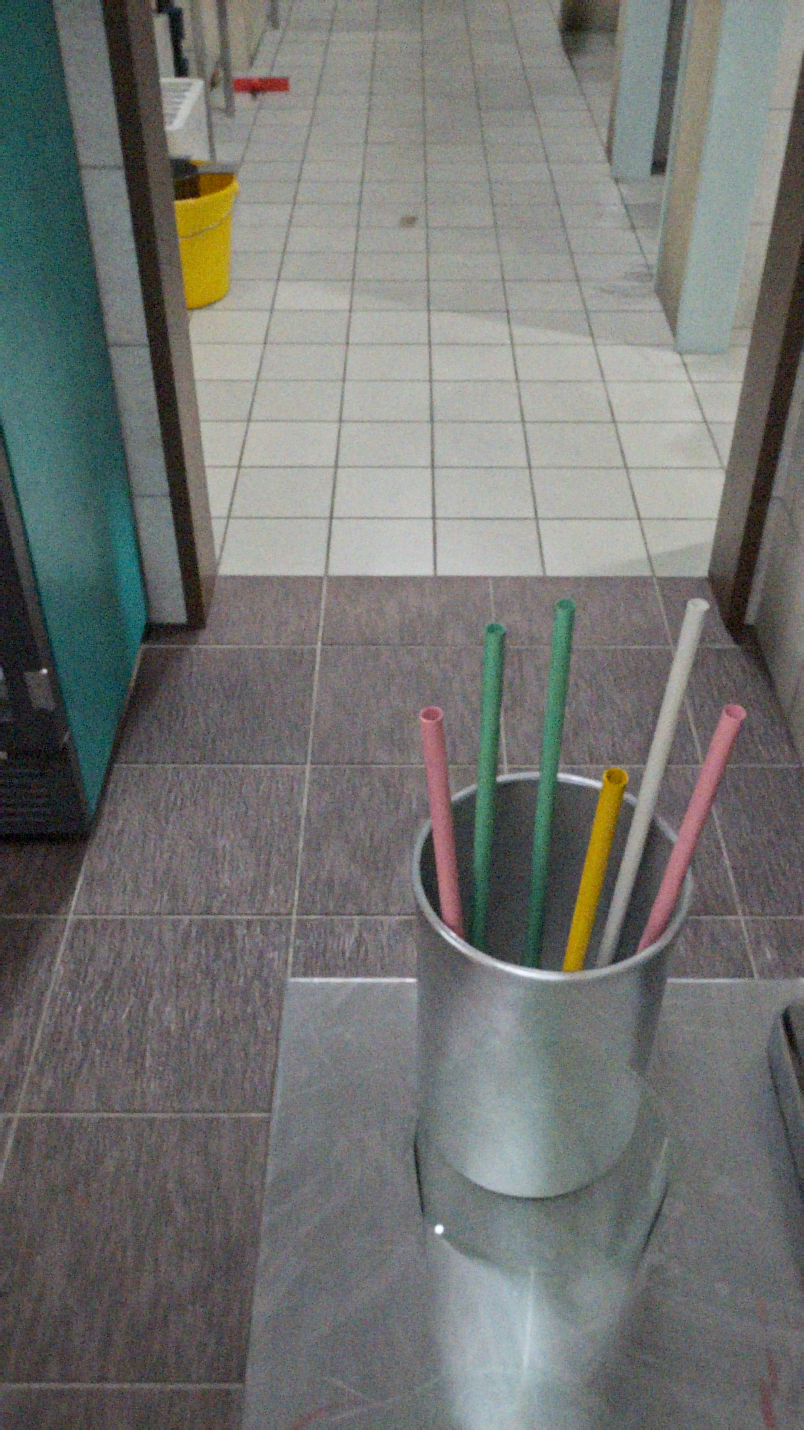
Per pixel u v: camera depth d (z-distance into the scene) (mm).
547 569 2337
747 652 2148
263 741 1971
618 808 316
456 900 378
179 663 2120
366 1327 420
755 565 2112
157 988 1610
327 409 2816
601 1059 402
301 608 2240
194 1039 1552
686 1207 452
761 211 2973
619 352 3047
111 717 1891
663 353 3043
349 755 1947
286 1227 446
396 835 1817
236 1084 1504
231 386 2900
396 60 5131
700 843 1807
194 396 2071
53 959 1645
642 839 417
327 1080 491
